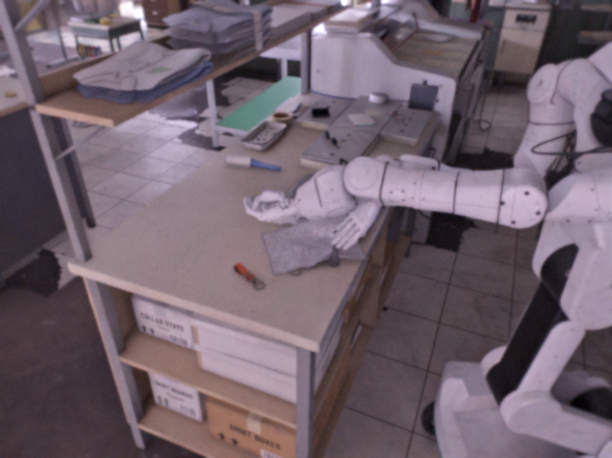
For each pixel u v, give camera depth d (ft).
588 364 7.339
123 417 6.503
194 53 4.234
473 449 5.108
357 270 4.464
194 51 4.275
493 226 10.480
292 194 5.272
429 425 6.299
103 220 10.523
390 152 6.631
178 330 5.164
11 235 8.517
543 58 18.175
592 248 3.458
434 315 8.157
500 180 2.916
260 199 3.503
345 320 5.522
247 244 4.769
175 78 4.108
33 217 8.851
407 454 6.102
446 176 3.059
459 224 10.578
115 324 5.008
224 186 5.769
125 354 5.209
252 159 6.135
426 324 7.977
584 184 2.749
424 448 6.166
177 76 4.152
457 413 5.463
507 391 4.533
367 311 7.040
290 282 4.286
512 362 4.533
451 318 8.105
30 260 9.326
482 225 10.508
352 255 4.612
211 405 5.333
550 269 3.999
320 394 4.795
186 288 4.211
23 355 7.382
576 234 3.681
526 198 2.830
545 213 2.841
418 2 11.191
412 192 3.101
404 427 6.406
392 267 8.388
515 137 14.582
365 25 9.160
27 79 3.566
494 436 5.236
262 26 5.046
